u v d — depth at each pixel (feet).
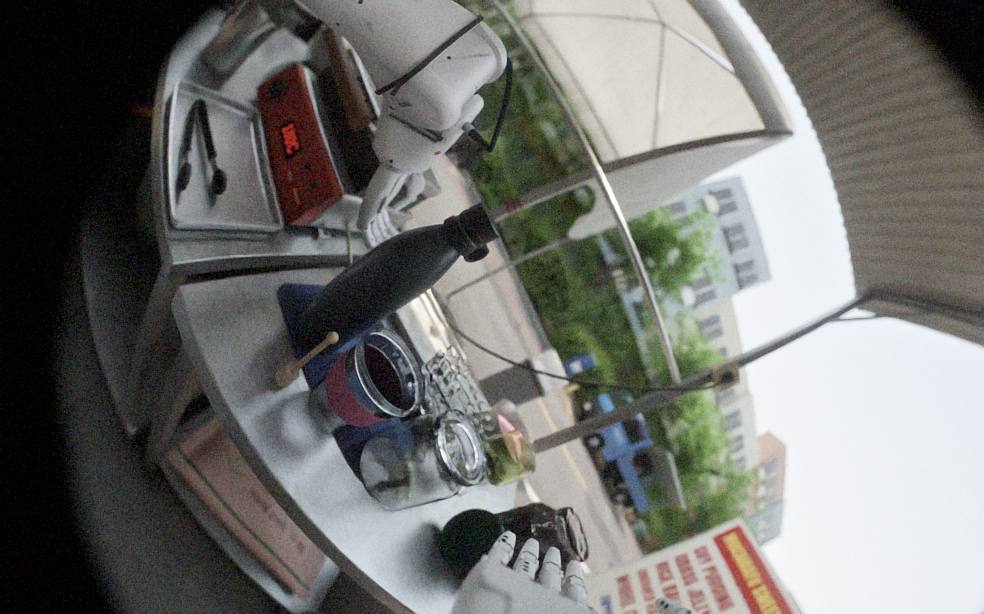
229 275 1.956
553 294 31.607
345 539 0.816
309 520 0.717
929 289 1.578
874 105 1.074
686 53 3.777
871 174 1.701
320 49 0.881
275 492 0.673
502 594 0.313
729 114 3.491
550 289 31.469
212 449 1.230
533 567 0.565
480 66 0.536
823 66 1.271
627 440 28.089
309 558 1.684
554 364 8.602
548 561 0.646
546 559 0.661
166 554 0.743
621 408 2.927
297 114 0.769
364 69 0.874
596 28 5.209
